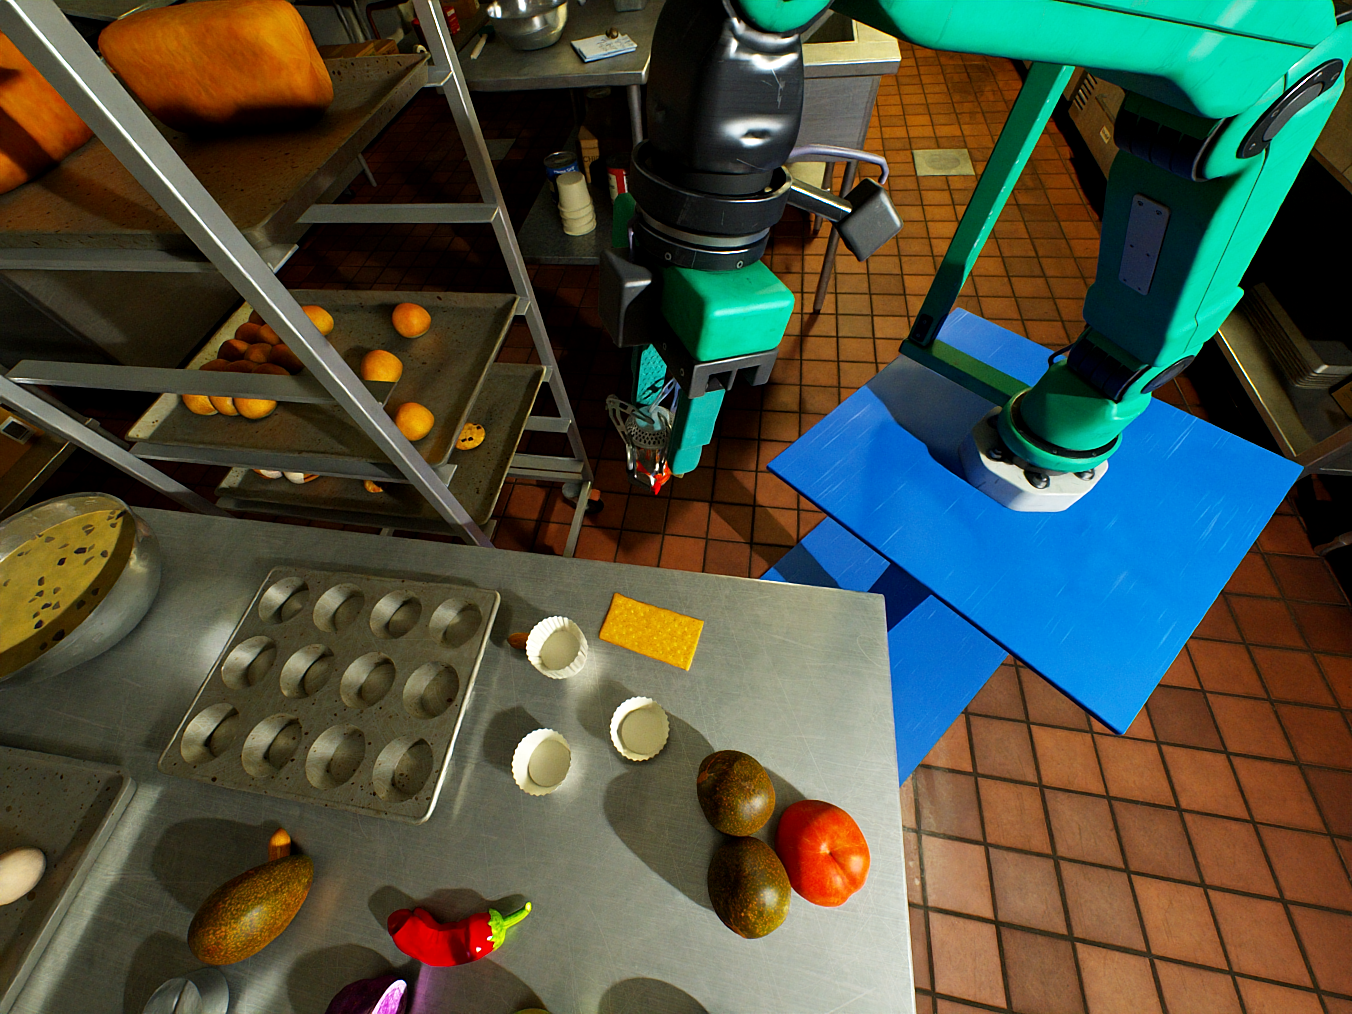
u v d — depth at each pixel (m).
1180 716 1.286
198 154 0.633
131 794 0.566
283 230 0.501
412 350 0.985
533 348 2.282
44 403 0.777
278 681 0.591
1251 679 1.314
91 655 0.621
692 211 0.188
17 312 1.808
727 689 0.569
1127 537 0.661
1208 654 1.355
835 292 2.287
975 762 1.277
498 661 0.612
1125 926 1.090
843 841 0.427
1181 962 1.054
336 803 0.515
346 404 0.599
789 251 2.479
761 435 1.893
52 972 0.491
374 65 0.698
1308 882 1.099
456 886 0.496
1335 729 1.240
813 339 2.138
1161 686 1.327
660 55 0.175
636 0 1.815
